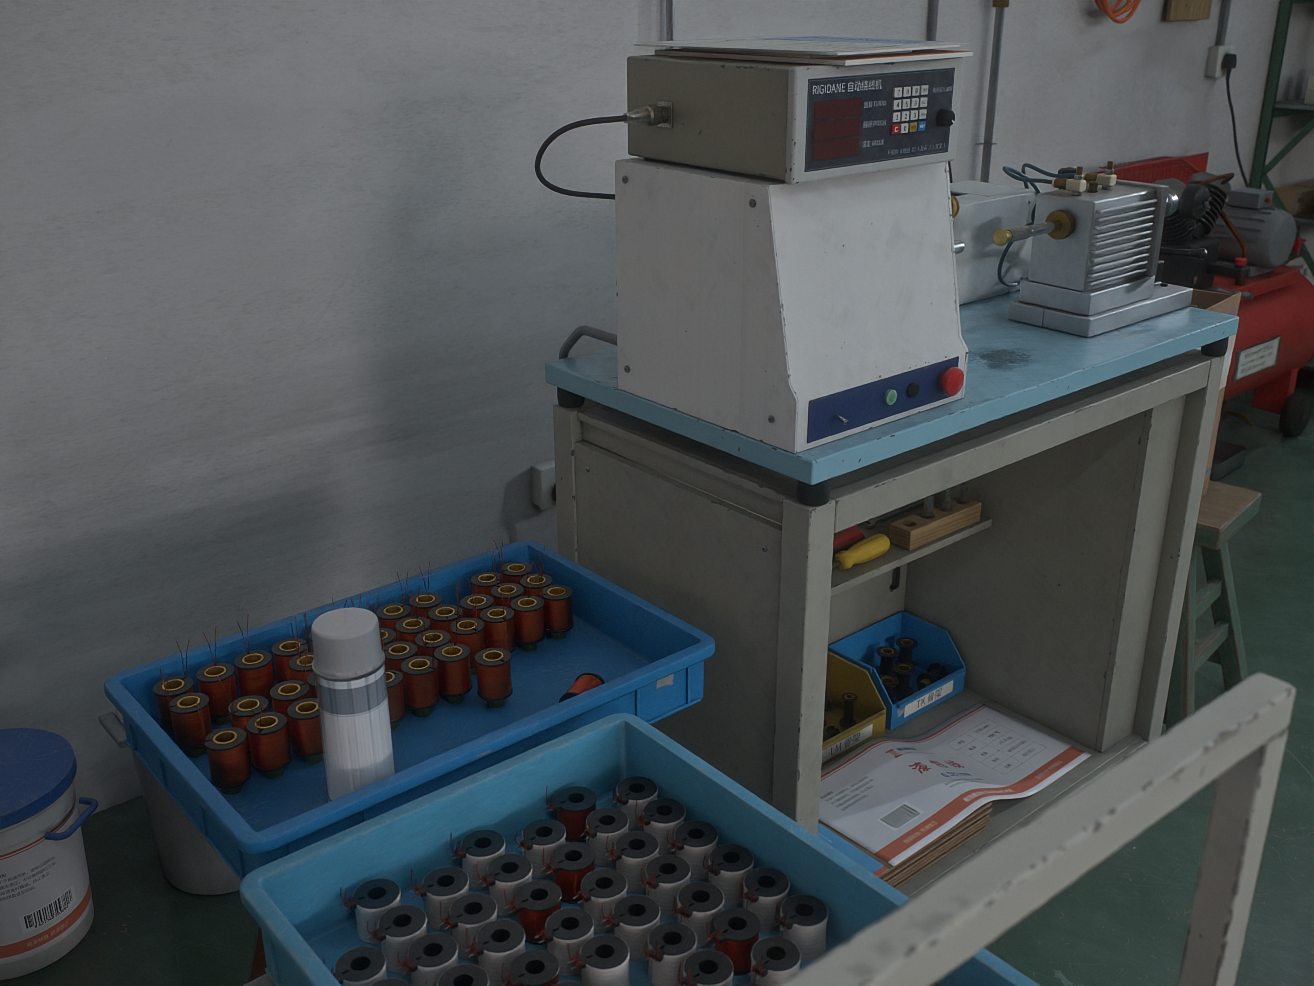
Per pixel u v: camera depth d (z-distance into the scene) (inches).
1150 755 26.28
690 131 54.59
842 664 86.15
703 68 53.06
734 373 55.29
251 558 85.86
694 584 61.70
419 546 94.59
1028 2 123.12
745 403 55.22
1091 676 81.84
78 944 72.49
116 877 77.82
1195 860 79.15
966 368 60.07
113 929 73.61
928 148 55.37
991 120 121.50
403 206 85.77
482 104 87.47
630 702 54.46
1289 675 99.75
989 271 77.88
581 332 65.97
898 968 20.85
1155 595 81.12
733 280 53.89
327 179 81.71
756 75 50.90
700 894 44.35
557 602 61.05
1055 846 23.57
